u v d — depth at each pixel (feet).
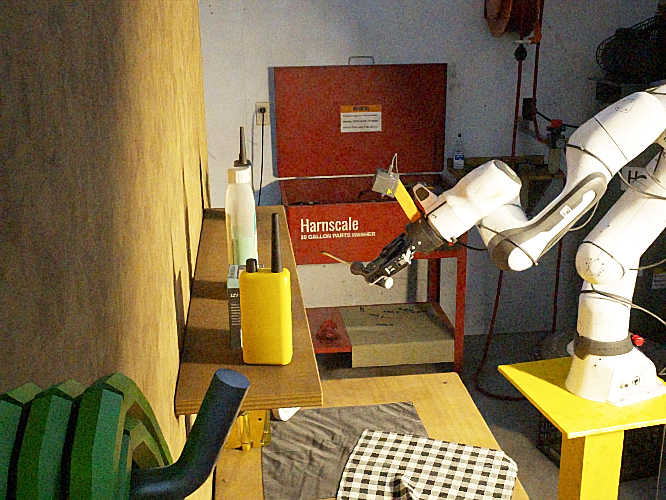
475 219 5.225
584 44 13.166
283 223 5.204
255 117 12.946
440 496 4.873
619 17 13.097
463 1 12.758
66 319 1.335
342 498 4.866
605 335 5.922
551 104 13.404
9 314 1.025
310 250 11.776
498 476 5.064
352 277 13.933
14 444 0.585
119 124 1.996
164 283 2.848
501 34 12.164
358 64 12.873
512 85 13.239
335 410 5.892
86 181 1.554
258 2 12.432
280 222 5.228
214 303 3.881
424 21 12.785
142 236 2.325
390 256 5.345
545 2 12.899
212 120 12.888
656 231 5.598
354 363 12.381
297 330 3.557
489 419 11.649
